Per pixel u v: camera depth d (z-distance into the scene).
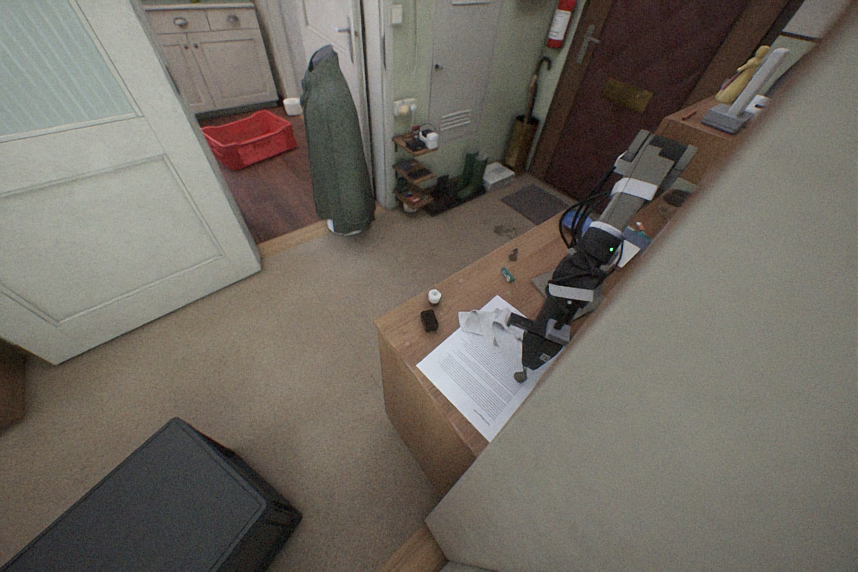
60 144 1.013
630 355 0.137
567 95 2.294
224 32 2.725
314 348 1.545
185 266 1.539
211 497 0.802
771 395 0.101
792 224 0.081
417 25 1.613
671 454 0.142
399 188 2.176
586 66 2.117
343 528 1.100
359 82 1.794
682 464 0.139
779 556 0.122
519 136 2.538
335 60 1.442
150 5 2.374
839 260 0.077
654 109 1.911
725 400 0.113
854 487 0.094
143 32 0.993
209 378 1.409
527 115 2.393
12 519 1.050
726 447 0.120
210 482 0.823
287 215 2.198
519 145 2.585
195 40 2.643
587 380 0.164
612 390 0.153
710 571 0.153
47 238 1.136
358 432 1.308
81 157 1.062
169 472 0.830
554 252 0.975
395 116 1.866
